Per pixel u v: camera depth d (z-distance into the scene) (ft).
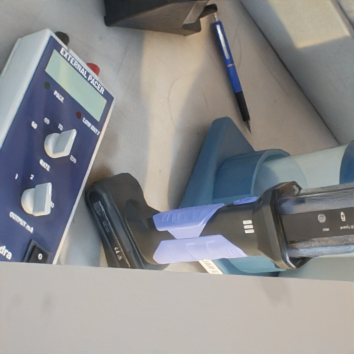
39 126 1.966
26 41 2.068
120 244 2.210
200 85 2.785
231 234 2.023
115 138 2.392
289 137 3.244
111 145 2.373
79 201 2.236
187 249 2.116
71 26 2.302
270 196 1.924
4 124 1.888
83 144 2.082
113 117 2.397
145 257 2.211
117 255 2.226
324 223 1.864
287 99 3.272
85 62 2.330
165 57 2.644
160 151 2.557
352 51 3.112
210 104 2.819
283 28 3.116
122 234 2.202
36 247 1.892
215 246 2.064
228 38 2.971
